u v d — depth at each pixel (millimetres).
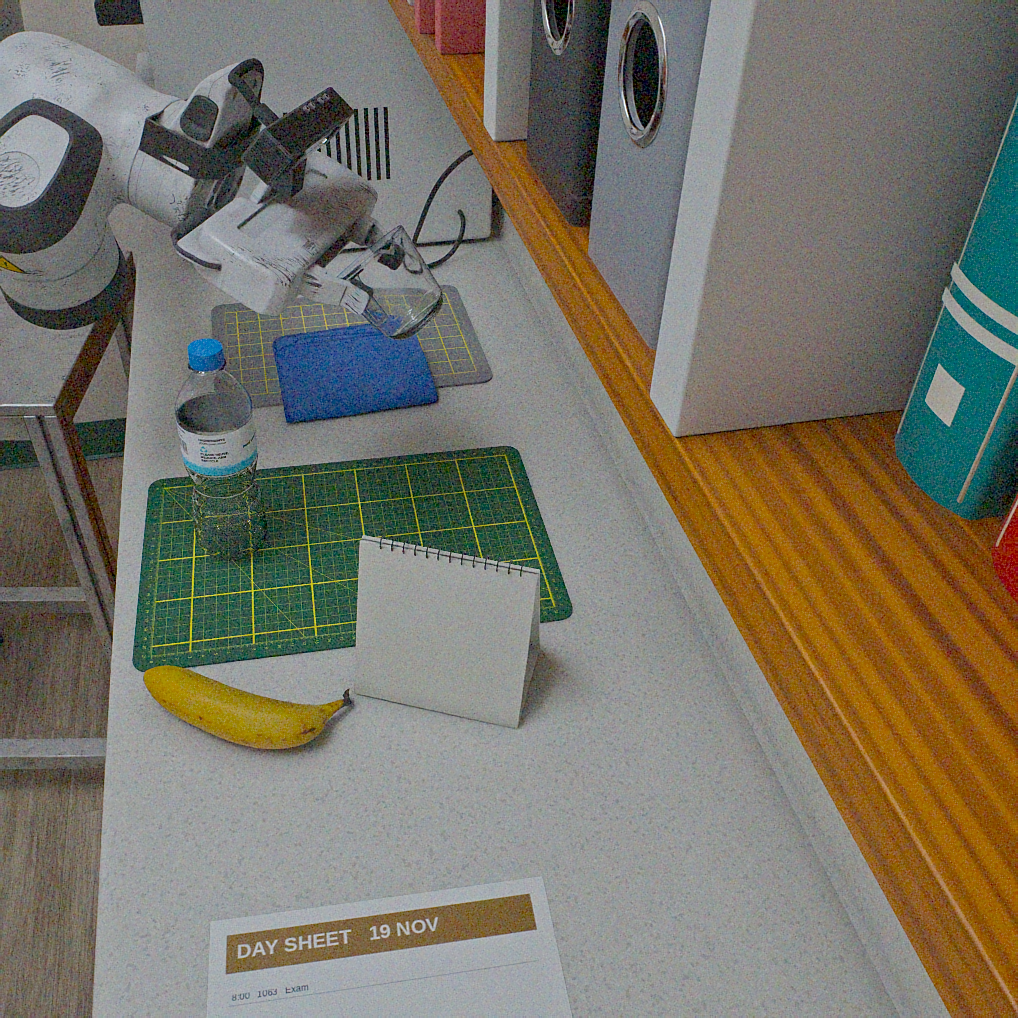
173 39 1096
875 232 212
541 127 337
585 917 645
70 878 1598
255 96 689
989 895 153
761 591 202
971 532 216
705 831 695
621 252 278
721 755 744
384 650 749
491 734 751
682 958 627
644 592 868
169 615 825
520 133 373
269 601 841
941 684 184
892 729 176
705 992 611
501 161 365
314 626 822
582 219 320
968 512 218
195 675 741
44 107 686
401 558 711
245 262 674
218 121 692
